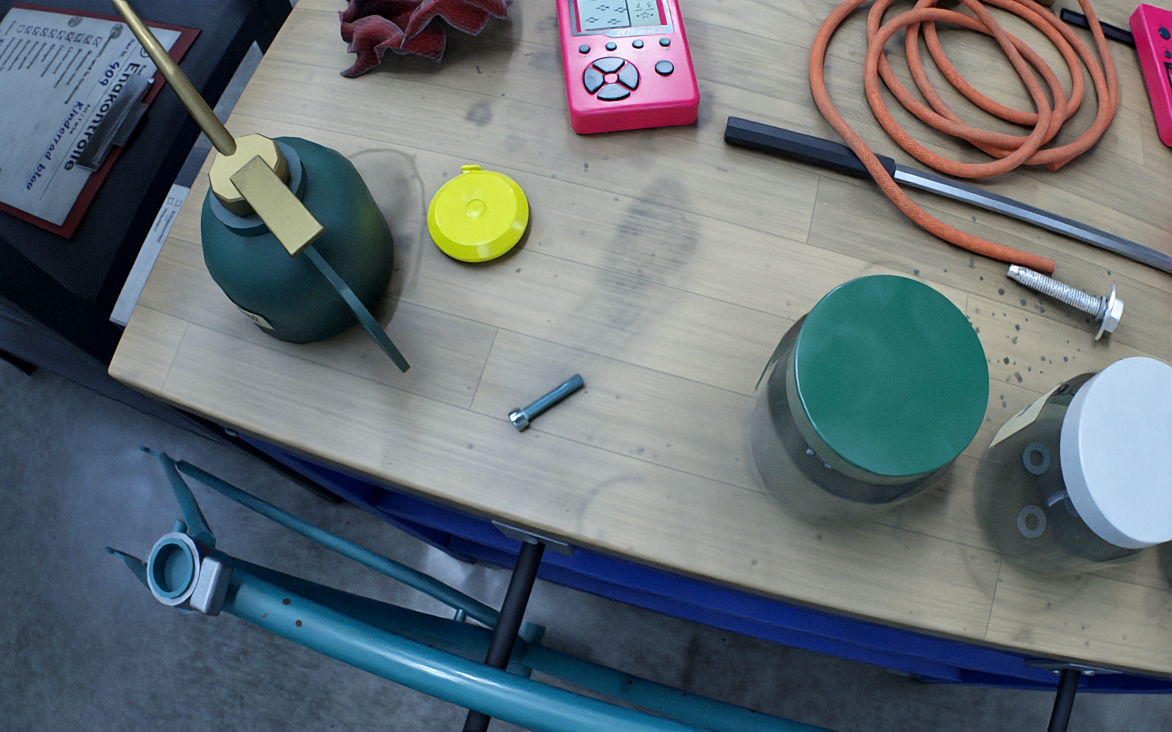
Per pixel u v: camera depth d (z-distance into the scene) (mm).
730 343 390
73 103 643
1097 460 267
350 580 1185
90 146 620
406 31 417
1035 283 387
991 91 438
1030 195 414
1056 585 345
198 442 1261
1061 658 347
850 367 282
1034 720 1069
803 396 279
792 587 352
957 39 451
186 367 395
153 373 395
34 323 530
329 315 376
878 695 1102
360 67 445
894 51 447
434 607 1170
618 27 433
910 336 285
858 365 282
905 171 407
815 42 441
